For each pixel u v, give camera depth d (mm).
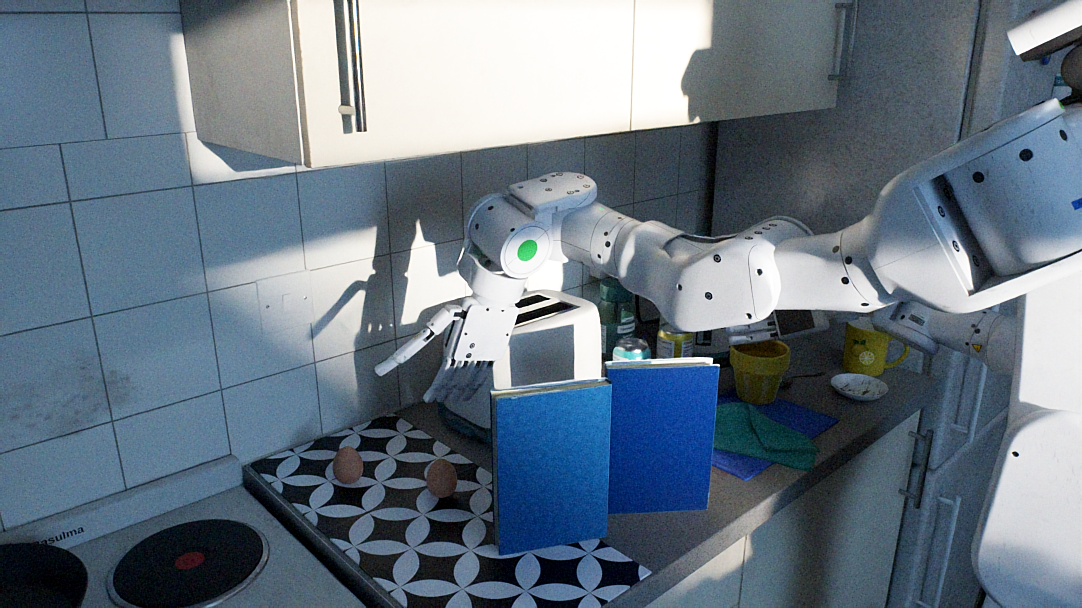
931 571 1715
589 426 957
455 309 996
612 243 945
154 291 1048
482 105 943
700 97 1222
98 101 948
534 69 984
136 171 997
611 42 1063
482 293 991
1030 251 641
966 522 1817
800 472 1173
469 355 1033
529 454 946
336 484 1138
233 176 1083
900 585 1666
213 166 1062
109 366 1030
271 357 1188
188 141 1032
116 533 1056
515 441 935
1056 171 624
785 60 1358
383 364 992
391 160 1248
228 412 1161
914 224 684
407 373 1371
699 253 840
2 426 959
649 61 1124
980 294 666
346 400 1298
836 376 1451
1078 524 819
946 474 1613
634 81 1112
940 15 1366
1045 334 838
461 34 899
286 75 808
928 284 692
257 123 885
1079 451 801
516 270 978
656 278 898
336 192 1196
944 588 1827
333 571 1008
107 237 992
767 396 1370
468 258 1019
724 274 816
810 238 799
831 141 1568
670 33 1140
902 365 1559
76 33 915
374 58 832
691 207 1814
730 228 1794
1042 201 627
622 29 1072
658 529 1039
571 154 1513
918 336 1205
